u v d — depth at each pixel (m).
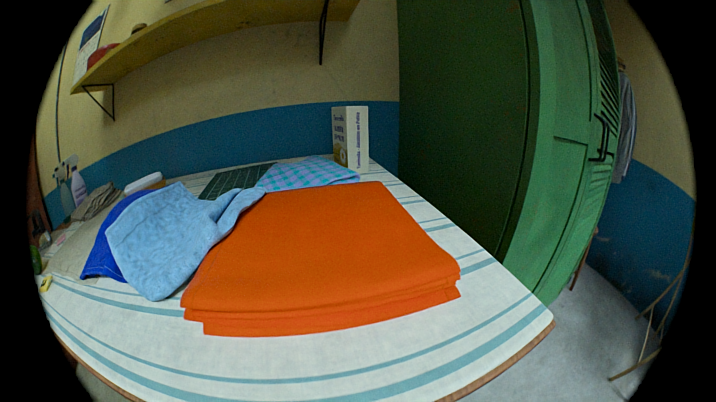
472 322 0.122
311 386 0.086
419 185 0.591
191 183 0.427
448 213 0.471
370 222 0.203
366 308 0.129
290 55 0.491
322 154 0.641
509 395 0.472
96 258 0.109
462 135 0.384
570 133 0.247
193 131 0.493
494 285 0.151
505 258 0.310
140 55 0.253
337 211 0.225
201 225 0.158
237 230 0.188
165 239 0.178
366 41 0.524
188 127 0.482
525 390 0.459
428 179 0.539
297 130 0.591
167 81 0.392
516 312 0.120
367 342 0.117
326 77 0.547
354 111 0.373
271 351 0.105
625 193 0.671
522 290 0.138
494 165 0.315
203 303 0.100
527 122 0.235
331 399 0.079
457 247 0.205
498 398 0.480
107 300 0.087
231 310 0.103
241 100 0.507
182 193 0.261
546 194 0.292
